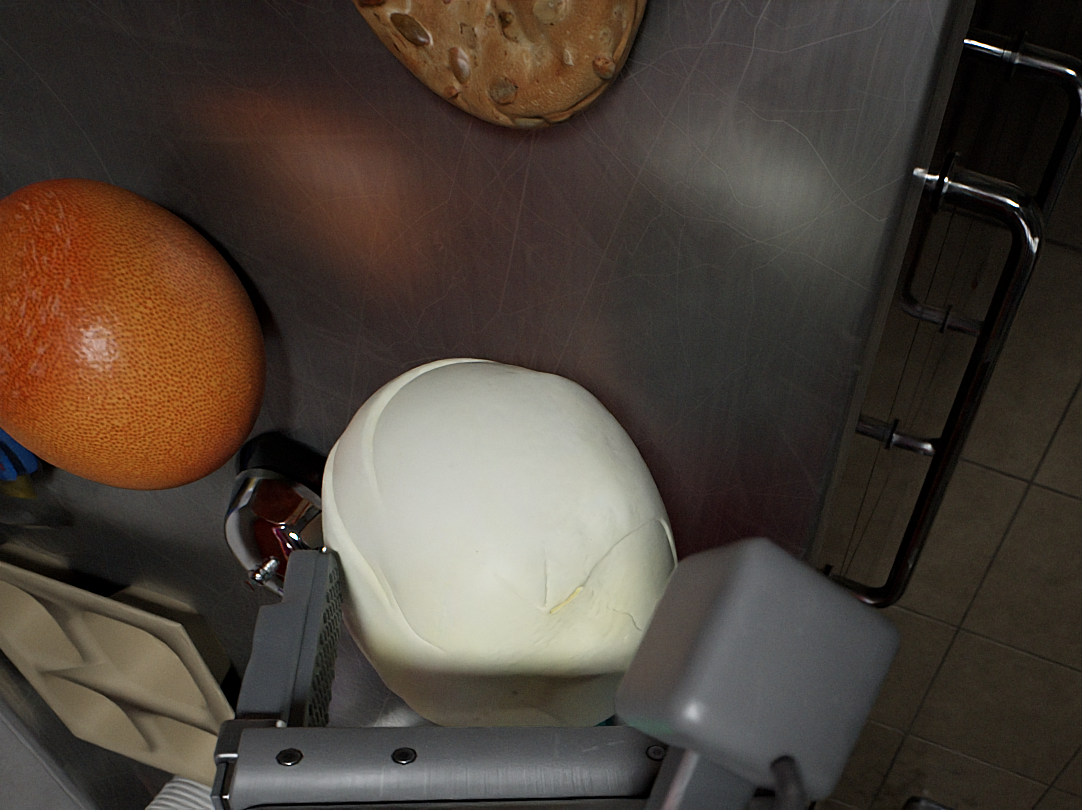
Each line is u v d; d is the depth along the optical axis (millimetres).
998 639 1537
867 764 1918
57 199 284
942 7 211
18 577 529
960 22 224
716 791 115
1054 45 688
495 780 175
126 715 631
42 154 332
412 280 317
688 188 261
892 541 1460
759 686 99
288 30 267
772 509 338
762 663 98
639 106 249
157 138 310
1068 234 1046
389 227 305
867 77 226
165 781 798
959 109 299
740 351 294
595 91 233
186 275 299
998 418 1242
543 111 236
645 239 277
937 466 413
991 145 475
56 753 706
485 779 175
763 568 97
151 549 513
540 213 282
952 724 1734
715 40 231
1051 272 1082
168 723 636
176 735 647
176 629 509
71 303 280
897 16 215
